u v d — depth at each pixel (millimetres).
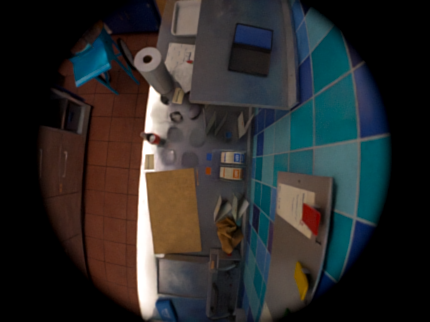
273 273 367
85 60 1062
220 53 403
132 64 1622
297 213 296
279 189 391
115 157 1745
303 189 286
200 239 819
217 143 851
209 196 834
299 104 362
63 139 1343
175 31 884
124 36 1838
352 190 196
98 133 1761
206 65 400
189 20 894
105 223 1699
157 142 749
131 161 1743
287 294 280
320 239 220
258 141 704
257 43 390
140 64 639
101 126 1766
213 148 849
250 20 410
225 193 836
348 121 211
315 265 219
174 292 743
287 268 304
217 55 402
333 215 228
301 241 271
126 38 1836
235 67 397
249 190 777
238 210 757
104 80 1592
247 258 722
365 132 179
